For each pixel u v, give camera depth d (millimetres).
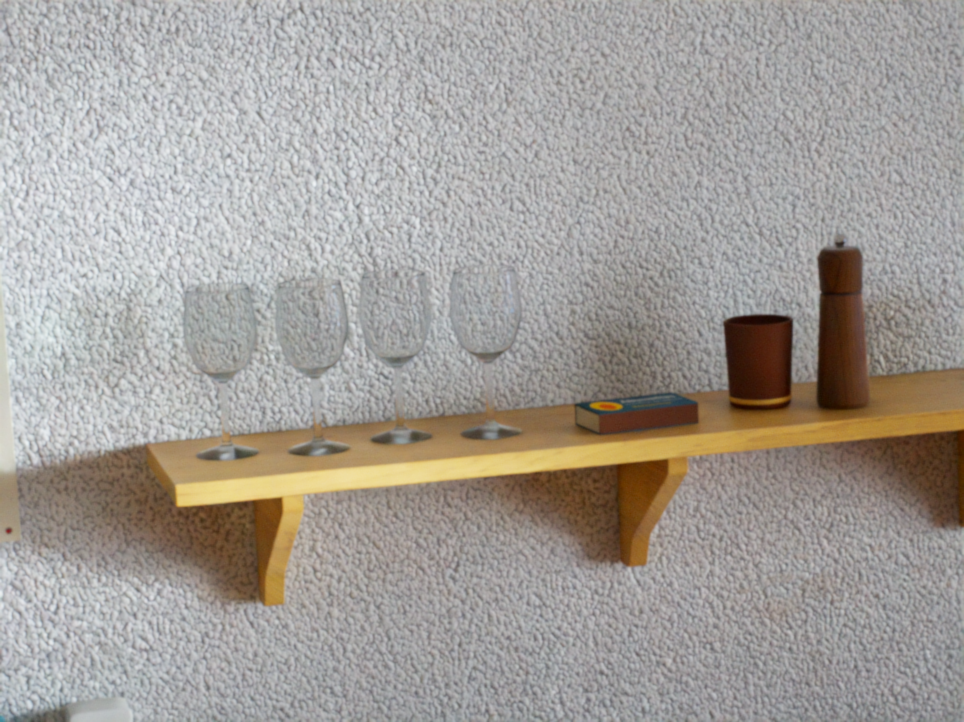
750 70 2879
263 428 2808
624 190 2865
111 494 2779
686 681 2971
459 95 2804
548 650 2925
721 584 2963
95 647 2800
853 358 2775
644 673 2957
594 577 2925
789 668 2999
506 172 2830
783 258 2921
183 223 2754
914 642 3032
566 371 2880
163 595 2809
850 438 2733
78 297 2739
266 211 2773
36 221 2717
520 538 2897
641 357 2899
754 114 2888
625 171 2862
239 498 2586
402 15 2776
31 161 2706
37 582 2774
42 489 2761
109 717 2772
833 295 2770
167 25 2718
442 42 2791
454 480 2868
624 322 2888
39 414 2748
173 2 2716
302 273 2793
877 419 2737
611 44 2836
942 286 2973
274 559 2747
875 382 2928
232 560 2822
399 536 2863
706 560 2954
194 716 2838
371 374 2828
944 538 3021
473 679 2909
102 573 2790
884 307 2960
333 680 2870
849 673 3018
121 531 2788
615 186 2862
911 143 2937
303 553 2840
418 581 2876
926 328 2976
